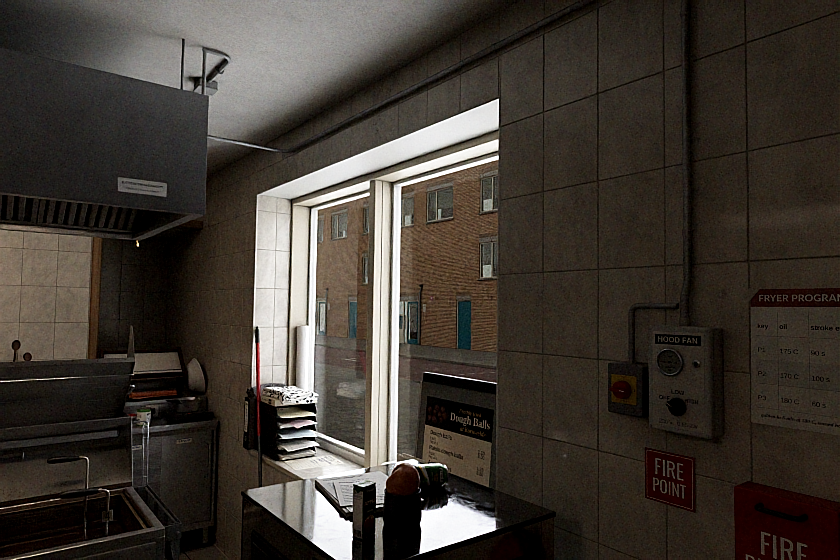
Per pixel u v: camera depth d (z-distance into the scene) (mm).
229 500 3883
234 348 3928
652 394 1392
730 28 1349
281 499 1547
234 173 4076
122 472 2585
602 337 1593
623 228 1554
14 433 2378
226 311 4089
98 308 4152
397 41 2207
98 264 4157
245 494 1588
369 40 2202
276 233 3786
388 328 3078
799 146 1223
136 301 5303
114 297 5194
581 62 1689
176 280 5205
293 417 3318
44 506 2340
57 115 1883
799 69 1229
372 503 1307
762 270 1271
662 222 1465
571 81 1716
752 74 1305
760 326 1267
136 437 3764
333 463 3263
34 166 1840
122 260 5242
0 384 2370
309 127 3133
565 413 1683
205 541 4040
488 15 2002
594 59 1653
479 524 1388
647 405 1433
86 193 1927
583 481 1623
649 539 1457
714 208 1361
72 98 1911
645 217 1504
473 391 2208
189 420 3966
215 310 4286
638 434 1494
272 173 3522
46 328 3966
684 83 1404
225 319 4099
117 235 2963
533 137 1828
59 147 1884
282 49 2290
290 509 1472
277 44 2247
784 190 1242
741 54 1326
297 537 1321
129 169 2010
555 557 1690
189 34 2175
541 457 1748
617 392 1450
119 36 2199
